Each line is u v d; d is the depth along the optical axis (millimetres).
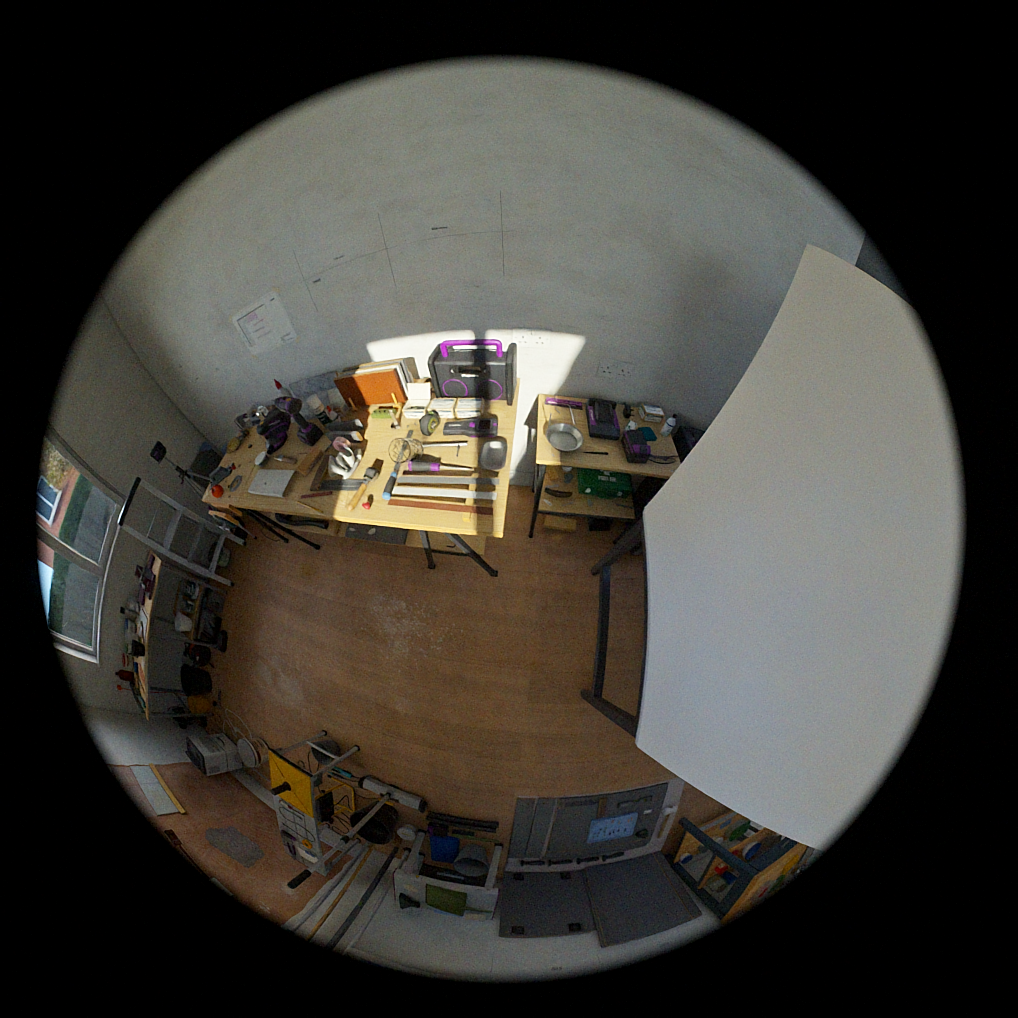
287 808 425
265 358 837
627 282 563
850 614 96
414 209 381
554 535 1608
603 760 978
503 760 1023
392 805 757
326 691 1175
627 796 816
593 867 522
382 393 898
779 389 229
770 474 279
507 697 1197
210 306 421
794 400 201
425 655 1309
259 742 848
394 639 1348
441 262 576
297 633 1335
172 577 1043
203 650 1057
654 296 578
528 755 1032
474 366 785
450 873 534
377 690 1205
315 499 775
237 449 978
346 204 303
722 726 253
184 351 552
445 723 1130
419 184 296
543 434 956
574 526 1582
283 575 1522
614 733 1052
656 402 1004
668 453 910
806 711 107
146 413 597
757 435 305
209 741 592
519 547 1582
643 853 526
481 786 941
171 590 1010
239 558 1585
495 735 1097
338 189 235
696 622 446
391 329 821
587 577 1481
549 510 1287
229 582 1437
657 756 388
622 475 1261
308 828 386
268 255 364
